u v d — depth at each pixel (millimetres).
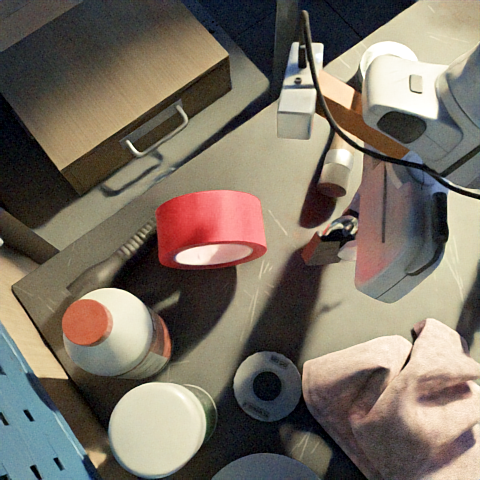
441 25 684
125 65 845
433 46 676
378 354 526
